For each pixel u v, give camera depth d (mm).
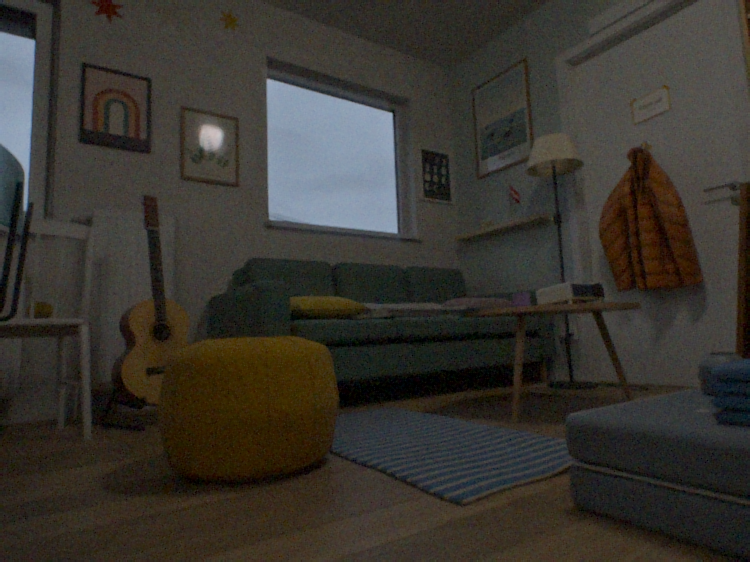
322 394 1242
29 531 913
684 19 2624
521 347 1851
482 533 827
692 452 747
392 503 989
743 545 688
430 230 3780
